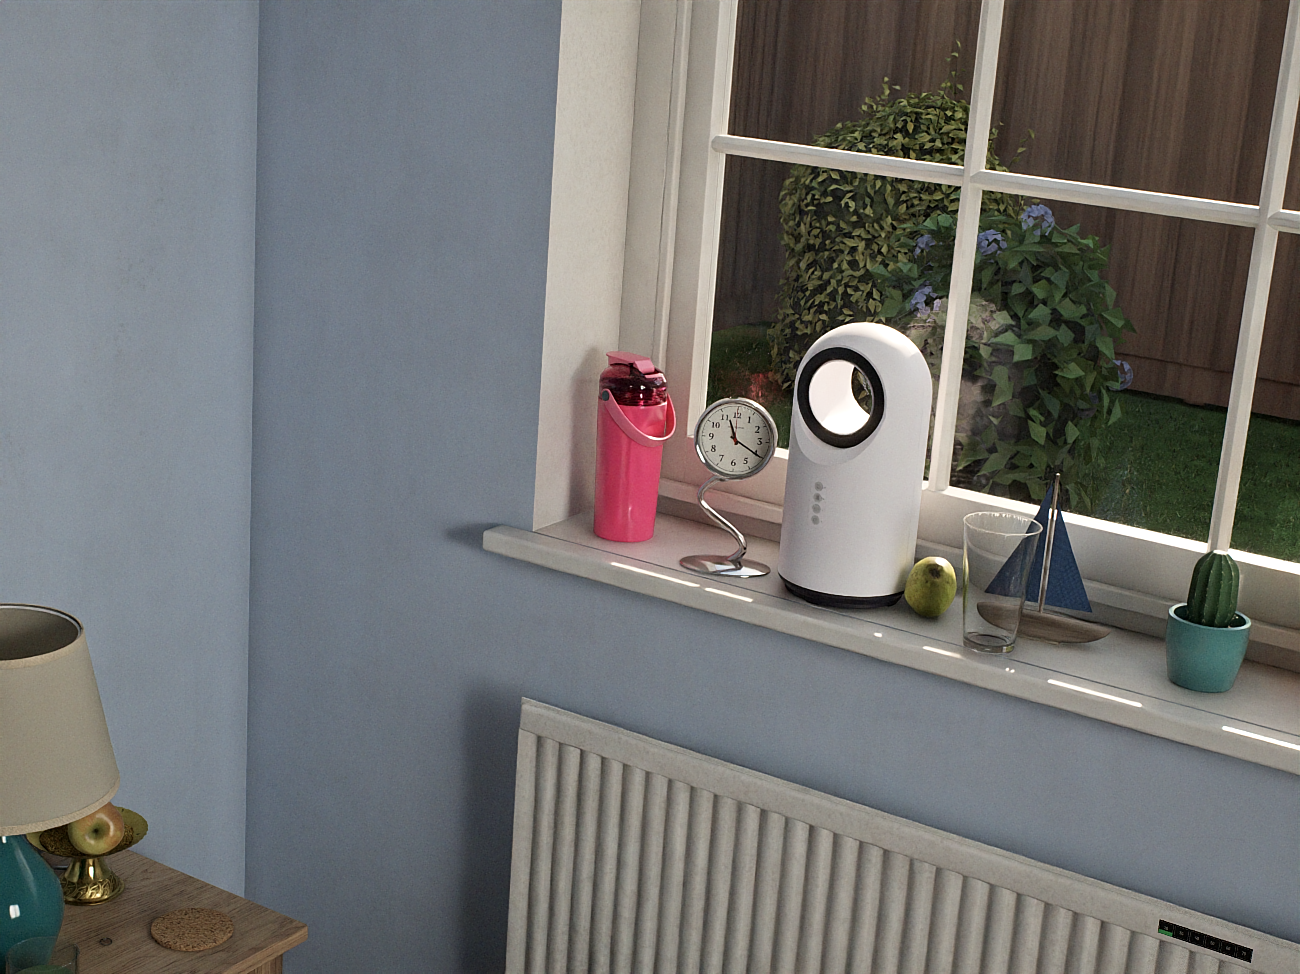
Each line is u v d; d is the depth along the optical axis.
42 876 2.339
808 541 2.406
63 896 2.374
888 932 2.367
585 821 2.586
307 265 2.764
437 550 2.735
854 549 2.387
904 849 2.332
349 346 2.750
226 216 2.751
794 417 2.413
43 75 2.440
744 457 2.498
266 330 2.829
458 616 2.738
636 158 2.648
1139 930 2.190
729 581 2.493
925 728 2.376
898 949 2.371
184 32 2.618
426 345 2.676
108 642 2.728
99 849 2.467
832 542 2.389
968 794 2.361
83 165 2.521
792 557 2.431
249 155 2.765
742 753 2.526
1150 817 2.242
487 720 2.746
